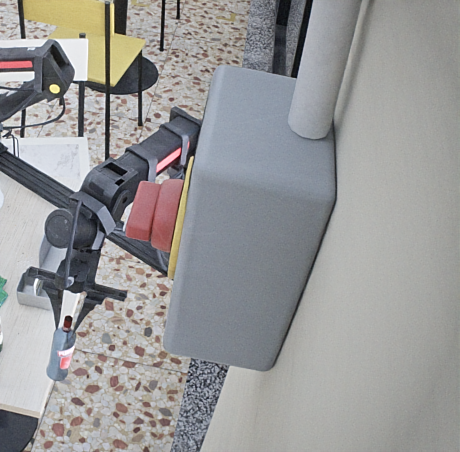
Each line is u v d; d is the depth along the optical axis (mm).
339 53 264
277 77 331
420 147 162
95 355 2329
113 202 1108
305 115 288
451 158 136
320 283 274
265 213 283
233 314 330
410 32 185
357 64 270
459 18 139
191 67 3682
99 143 3168
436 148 148
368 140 229
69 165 2327
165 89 3512
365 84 248
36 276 1175
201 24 4058
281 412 296
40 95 1700
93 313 2461
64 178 1850
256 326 332
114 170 1148
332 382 211
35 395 1367
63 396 2207
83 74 2292
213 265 311
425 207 150
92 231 1105
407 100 181
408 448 124
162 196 344
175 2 4267
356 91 265
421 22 173
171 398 2209
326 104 281
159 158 1168
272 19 2987
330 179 276
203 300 329
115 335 2393
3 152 1891
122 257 2662
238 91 319
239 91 319
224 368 1645
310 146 291
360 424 165
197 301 330
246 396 452
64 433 2106
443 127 145
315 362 247
